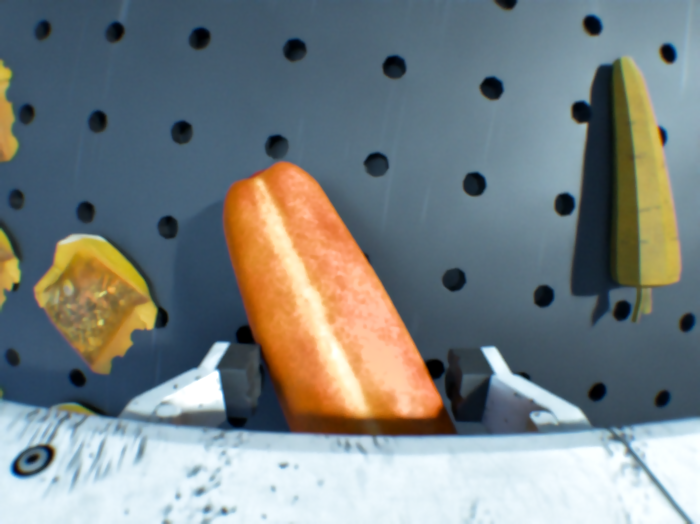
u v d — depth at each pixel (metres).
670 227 0.156
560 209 0.195
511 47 0.173
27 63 0.176
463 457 0.062
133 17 0.173
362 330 0.108
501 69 0.175
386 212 0.185
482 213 0.184
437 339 0.192
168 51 0.176
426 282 0.189
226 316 0.192
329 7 0.172
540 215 0.184
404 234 0.186
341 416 0.099
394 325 0.113
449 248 0.187
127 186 0.185
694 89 0.173
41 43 0.175
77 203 0.186
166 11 0.173
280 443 0.066
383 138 0.180
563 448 0.063
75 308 0.183
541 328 0.191
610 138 0.178
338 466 0.061
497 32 0.173
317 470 0.060
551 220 0.184
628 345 0.192
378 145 0.181
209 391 0.100
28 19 0.173
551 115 0.177
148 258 0.189
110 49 0.176
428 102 0.178
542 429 0.078
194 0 0.172
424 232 0.186
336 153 0.181
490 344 0.192
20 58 0.176
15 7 0.172
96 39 0.175
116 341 0.194
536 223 0.184
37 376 0.199
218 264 0.189
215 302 0.192
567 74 0.174
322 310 0.112
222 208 0.185
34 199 0.186
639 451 0.060
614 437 0.064
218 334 0.194
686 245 0.184
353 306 0.111
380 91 0.177
